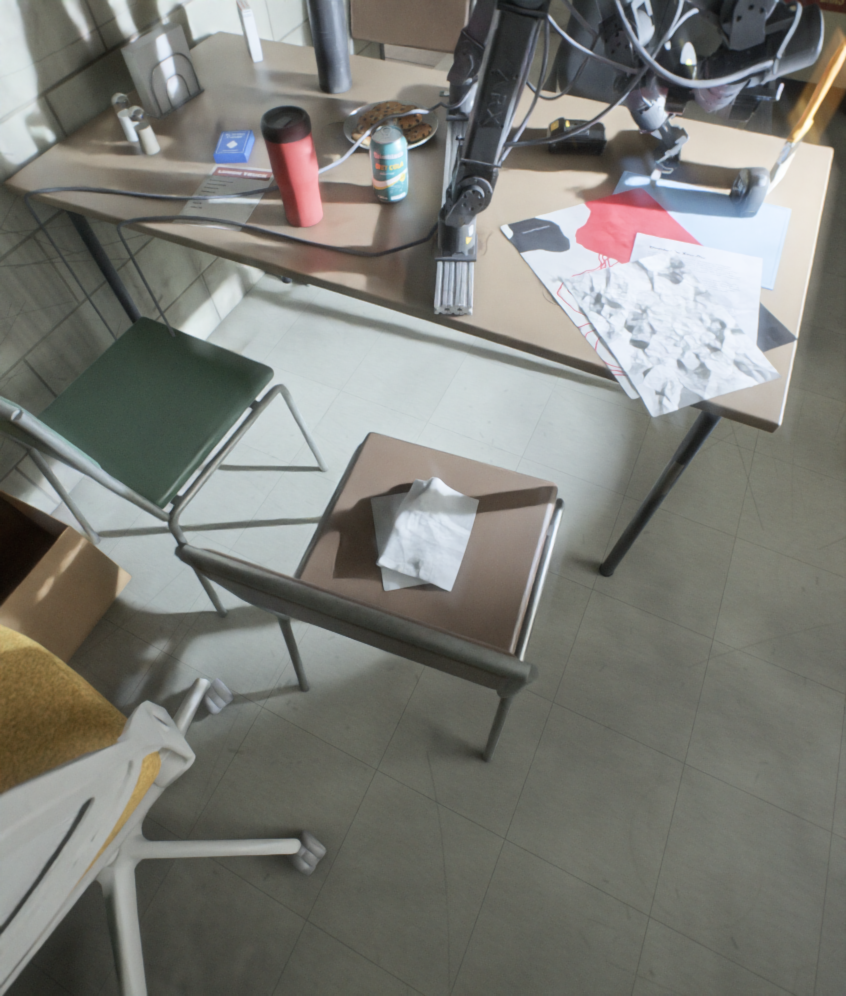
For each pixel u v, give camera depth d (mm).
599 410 1712
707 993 1029
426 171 1094
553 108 1201
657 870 1127
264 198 1067
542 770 1225
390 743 1263
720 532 1496
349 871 1142
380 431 1697
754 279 907
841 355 1795
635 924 1084
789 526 1499
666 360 824
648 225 985
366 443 1126
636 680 1314
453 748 1253
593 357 836
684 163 1083
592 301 893
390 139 952
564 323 873
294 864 1098
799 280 908
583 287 911
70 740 755
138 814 807
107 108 1302
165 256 1625
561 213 1012
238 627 1408
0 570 1441
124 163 1149
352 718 1292
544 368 1803
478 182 807
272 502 1586
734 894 1102
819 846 1138
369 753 1253
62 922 1112
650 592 1420
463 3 1533
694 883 1114
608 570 1415
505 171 1086
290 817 1194
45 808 401
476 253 920
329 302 1989
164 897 1128
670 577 1438
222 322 1957
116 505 1597
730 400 788
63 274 1358
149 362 1258
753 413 776
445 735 1268
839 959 1047
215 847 1055
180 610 1434
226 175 1110
